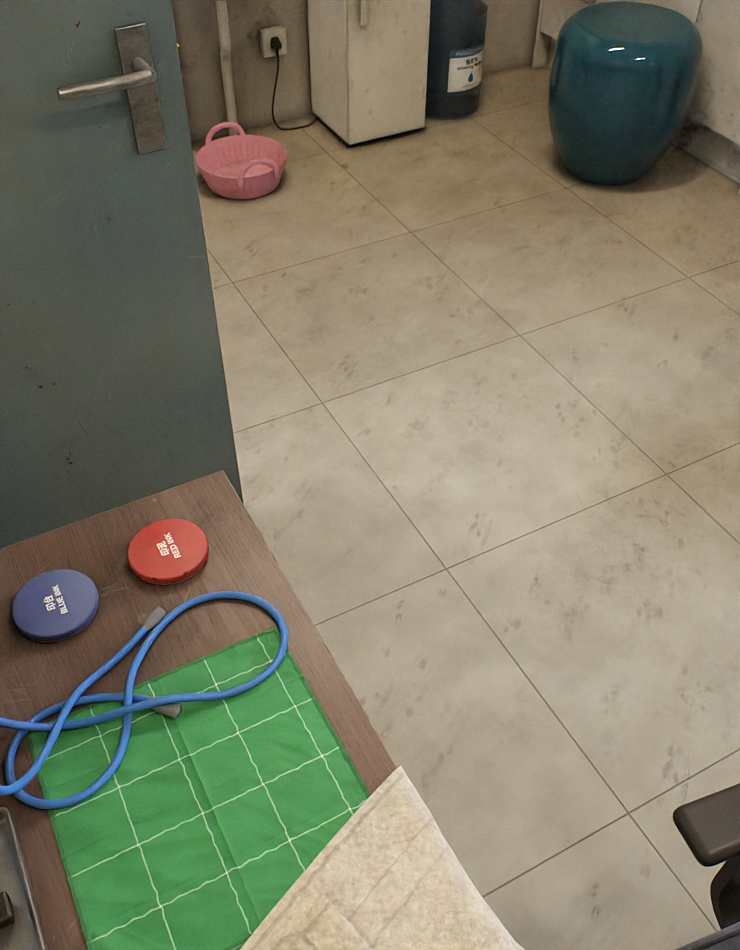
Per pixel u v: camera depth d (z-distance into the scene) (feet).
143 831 2.640
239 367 7.853
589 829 5.053
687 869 4.903
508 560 6.380
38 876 2.553
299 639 3.103
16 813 2.679
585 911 4.752
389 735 5.447
